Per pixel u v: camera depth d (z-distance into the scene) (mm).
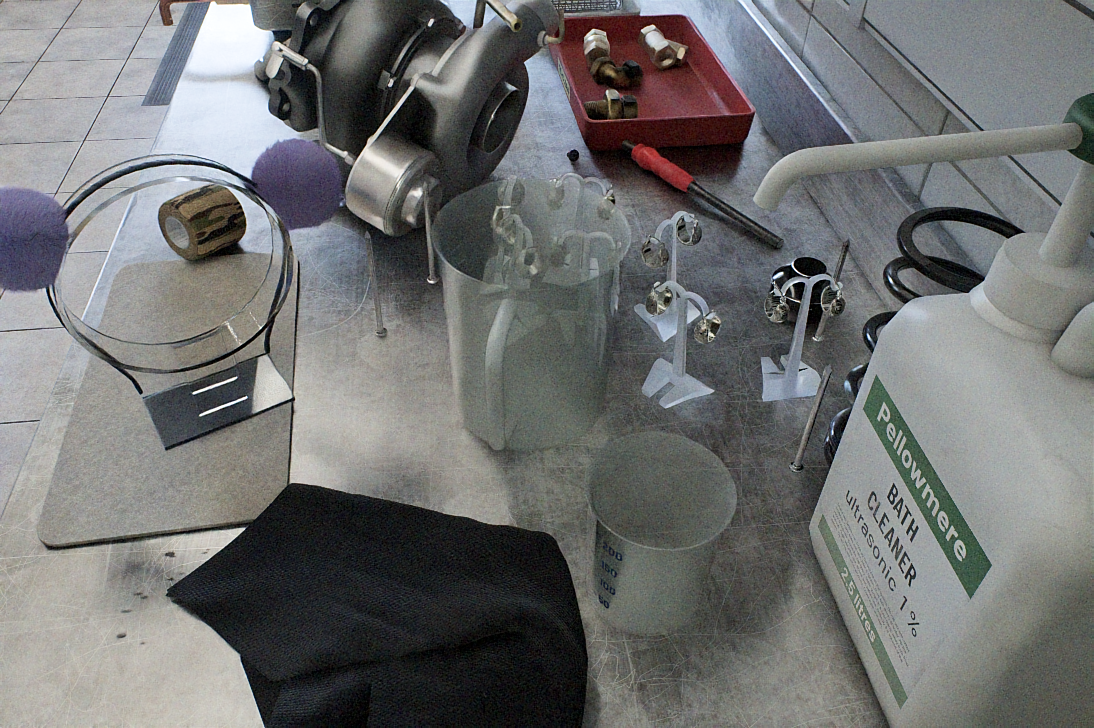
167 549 490
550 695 408
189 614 460
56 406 571
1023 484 311
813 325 653
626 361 617
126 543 493
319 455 545
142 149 2577
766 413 582
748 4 918
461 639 426
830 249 728
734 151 849
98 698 425
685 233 628
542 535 481
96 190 449
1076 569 299
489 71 664
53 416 564
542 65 987
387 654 427
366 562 478
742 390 598
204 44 1007
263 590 466
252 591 466
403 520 493
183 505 509
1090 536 294
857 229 706
